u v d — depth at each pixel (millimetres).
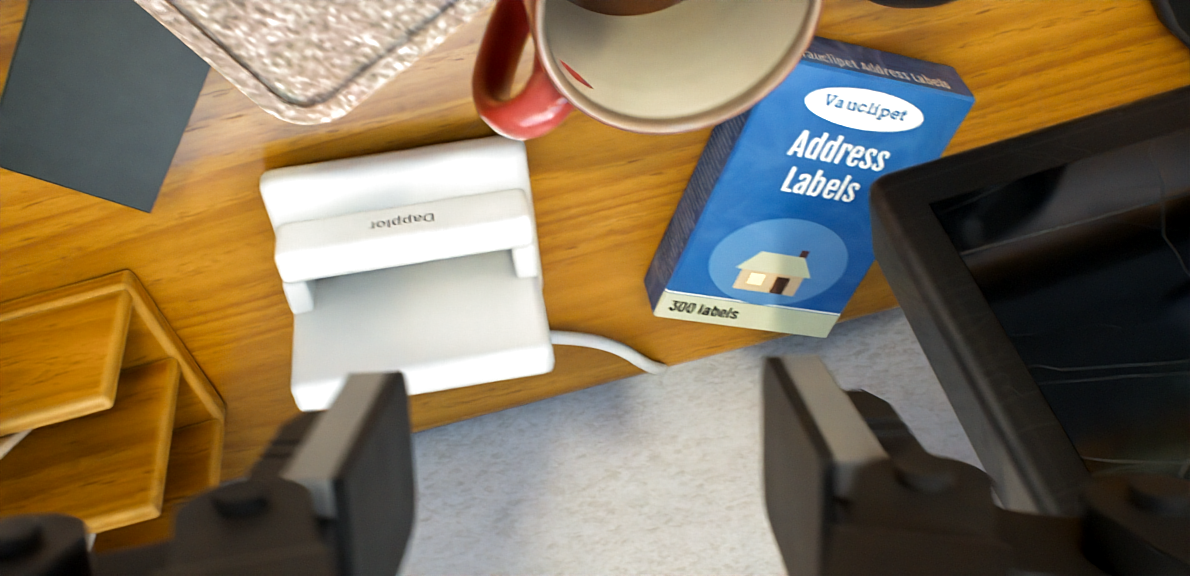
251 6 187
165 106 368
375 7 190
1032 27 432
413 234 412
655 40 353
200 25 187
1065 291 287
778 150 424
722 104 322
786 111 412
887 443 122
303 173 413
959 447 492
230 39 190
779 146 423
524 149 421
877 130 425
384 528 127
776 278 471
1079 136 324
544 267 480
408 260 418
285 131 413
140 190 389
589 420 546
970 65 440
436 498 533
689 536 490
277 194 413
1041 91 455
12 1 364
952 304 295
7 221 422
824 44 415
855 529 81
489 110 327
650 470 518
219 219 436
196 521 99
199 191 426
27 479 433
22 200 416
